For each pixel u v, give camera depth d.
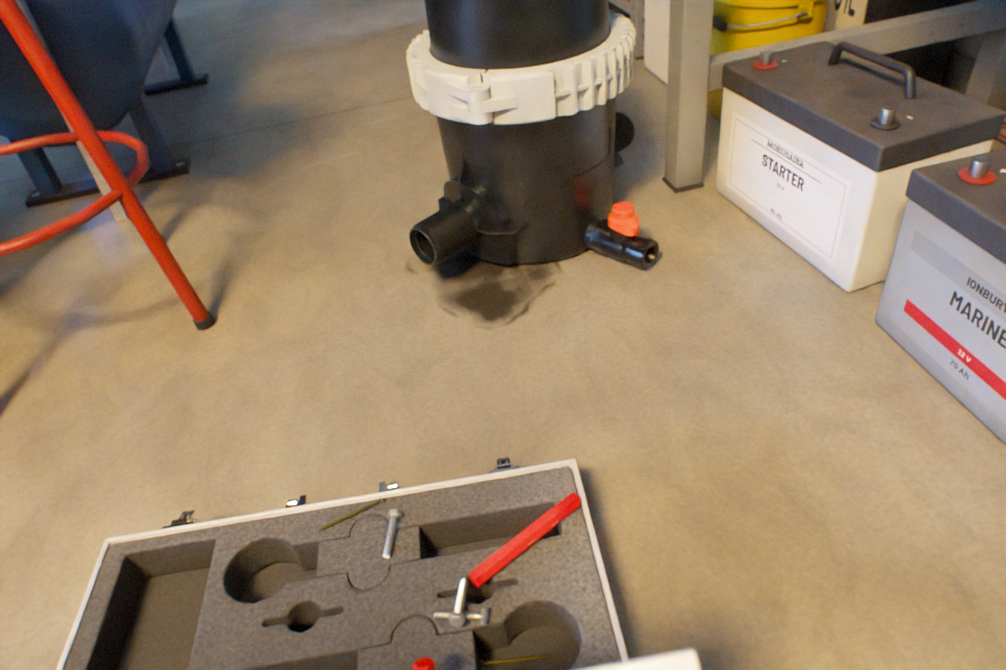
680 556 0.626
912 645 0.545
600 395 0.790
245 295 1.016
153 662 0.578
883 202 0.809
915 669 0.532
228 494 0.732
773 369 0.794
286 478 0.741
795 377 0.781
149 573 0.637
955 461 0.673
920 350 0.766
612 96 0.864
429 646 0.525
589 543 0.580
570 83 0.815
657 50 1.460
